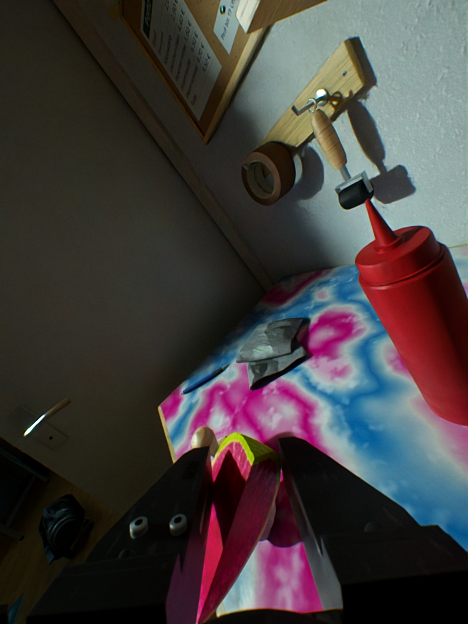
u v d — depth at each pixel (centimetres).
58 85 63.0
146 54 52.4
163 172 75.8
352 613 5.1
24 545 208.1
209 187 73.6
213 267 83.5
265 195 50.8
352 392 27.3
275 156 42.8
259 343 44.2
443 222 36.3
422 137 31.3
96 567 6.3
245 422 34.6
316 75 33.4
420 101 29.1
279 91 39.9
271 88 40.4
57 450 61.7
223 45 39.9
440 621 5.0
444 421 19.7
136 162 72.0
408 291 13.8
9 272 57.8
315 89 34.7
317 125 34.0
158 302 74.4
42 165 61.2
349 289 45.0
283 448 12.2
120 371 69.0
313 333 41.2
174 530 7.7
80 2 57.5
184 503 9.1
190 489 9.9
